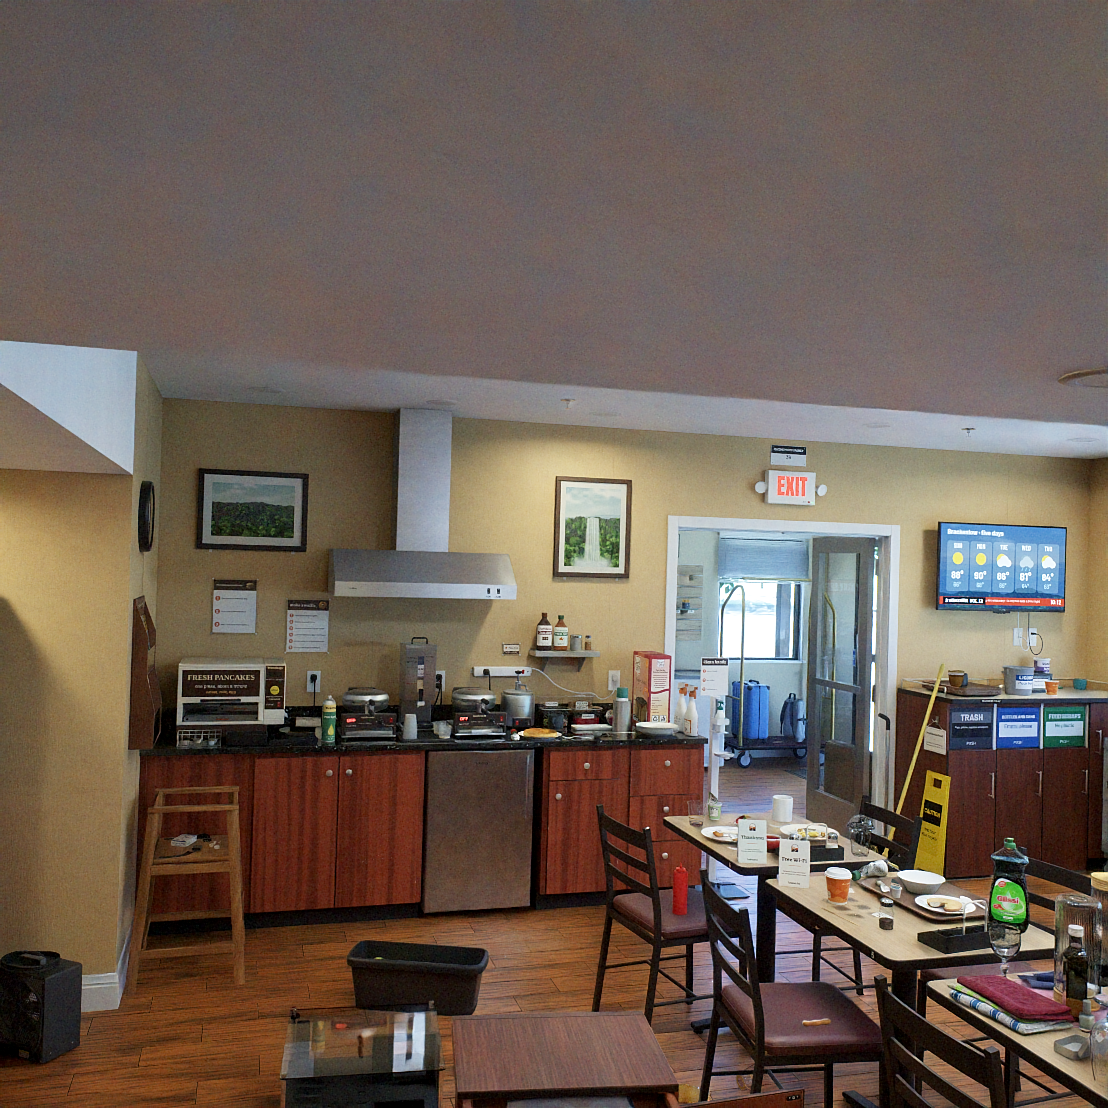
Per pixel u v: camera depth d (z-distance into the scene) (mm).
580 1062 2275
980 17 573
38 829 4124
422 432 5669
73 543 4159
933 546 6827
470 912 5435
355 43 620
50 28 615
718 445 6409
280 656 5696
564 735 5600
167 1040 3930
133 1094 3538
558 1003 4350
